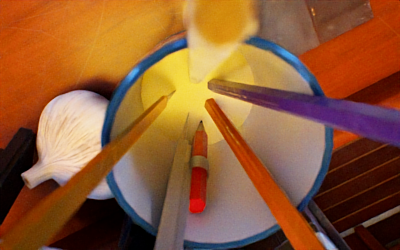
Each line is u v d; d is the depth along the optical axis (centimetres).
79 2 17.7
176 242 10.9
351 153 105.7
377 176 109.2
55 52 18.4
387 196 111.9
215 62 5.2
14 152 15.0
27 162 16.8
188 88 19.0
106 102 16.1
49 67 18.6
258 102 12.9
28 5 17.6
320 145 11.3
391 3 19.1
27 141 16.0
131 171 12.6
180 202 12.6
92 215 21.7
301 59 19.7
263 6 18.6
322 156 11.1
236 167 16.5
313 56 19.7
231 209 13.6
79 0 17.7
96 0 17.8
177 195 12.5
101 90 19.3
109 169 8.7
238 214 13.2
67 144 15.0
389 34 19.7
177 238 11.0
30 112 19.3
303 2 18.7
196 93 19.2
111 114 10.0
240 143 14.6
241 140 14.8
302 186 11.9
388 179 109.9
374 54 20.0
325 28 19.3
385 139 7.2
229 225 12.6
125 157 12.6
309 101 9.8
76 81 19.0
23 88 18.8
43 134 15.8
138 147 14.9
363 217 113.7
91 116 15.2
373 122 7.5
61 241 21.7
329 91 20.5
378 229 111.8
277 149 14.8
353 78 20.3
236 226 12.5
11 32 17.9
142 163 14.3
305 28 19.2
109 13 18.0
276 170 14.0
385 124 7.2
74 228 21.9
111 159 8.7
